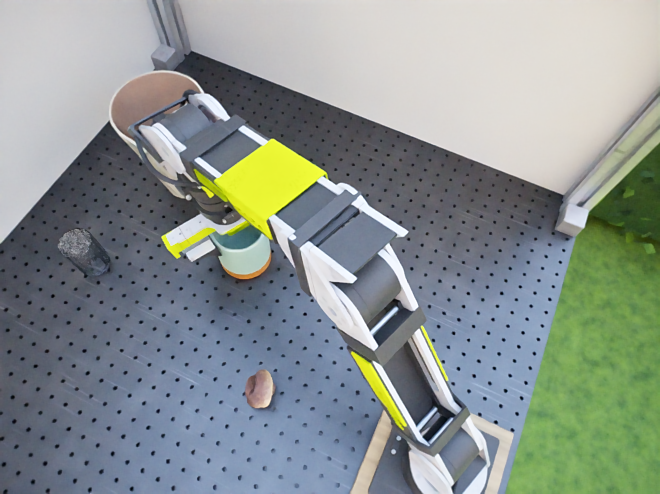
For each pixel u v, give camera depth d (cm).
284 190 40.6
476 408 71.8
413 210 86.4
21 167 78.6
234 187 41.9
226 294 78.3
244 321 76.5
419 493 60.9
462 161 91.5
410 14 72.0
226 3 86.4
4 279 78.3
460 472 53.2
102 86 87.8
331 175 89.2
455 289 80.0
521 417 71.4
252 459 67.8
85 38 79.8
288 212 39.5
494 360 75.0
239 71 99.7
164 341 74.7
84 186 86.4
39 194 84.5
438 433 52.6
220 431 69.2
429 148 92.6
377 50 80.2
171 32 93.5
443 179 89.6
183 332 75.4
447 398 51.7
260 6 83.5
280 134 92.9
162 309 76.9
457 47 73.1
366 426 70.2
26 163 79.2
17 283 78.0
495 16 66.5
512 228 85.4
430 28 72.5
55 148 83.6
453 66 76.2
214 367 73.2
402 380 51.6
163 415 69.9
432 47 75.1
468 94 79.5
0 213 78.5
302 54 88.5
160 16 92.2
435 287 80.0
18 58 70.2
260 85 98.2
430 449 48.9
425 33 73.6
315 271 37.6
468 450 53.4
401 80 83.3
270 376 68.7
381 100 89.3
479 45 71.2
